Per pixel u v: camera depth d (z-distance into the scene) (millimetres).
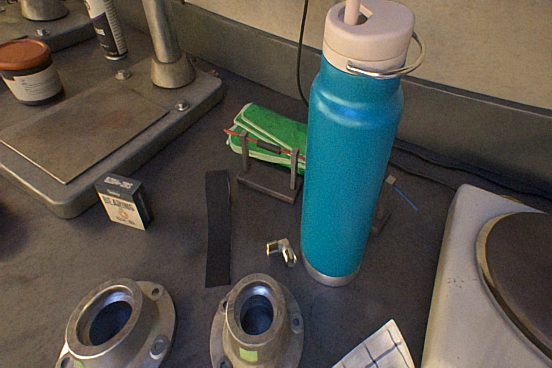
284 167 520
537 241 339
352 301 370
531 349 286
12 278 390
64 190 438
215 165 520
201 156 534
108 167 468
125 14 842
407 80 516
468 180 505
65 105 564
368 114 244
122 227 436
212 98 618
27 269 397
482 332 293
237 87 683
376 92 239
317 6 559
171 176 501
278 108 634
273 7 608
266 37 625
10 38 699
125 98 580
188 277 387
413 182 500
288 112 626
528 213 362
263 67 665
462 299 312
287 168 518
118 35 721
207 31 707
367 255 411
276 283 325
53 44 733
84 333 311
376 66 227
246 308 338
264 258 405
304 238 368
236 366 311
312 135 282
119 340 291
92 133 512
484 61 469
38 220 443
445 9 464
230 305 310
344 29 226
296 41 614
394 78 239
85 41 786
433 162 526
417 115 532
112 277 389
